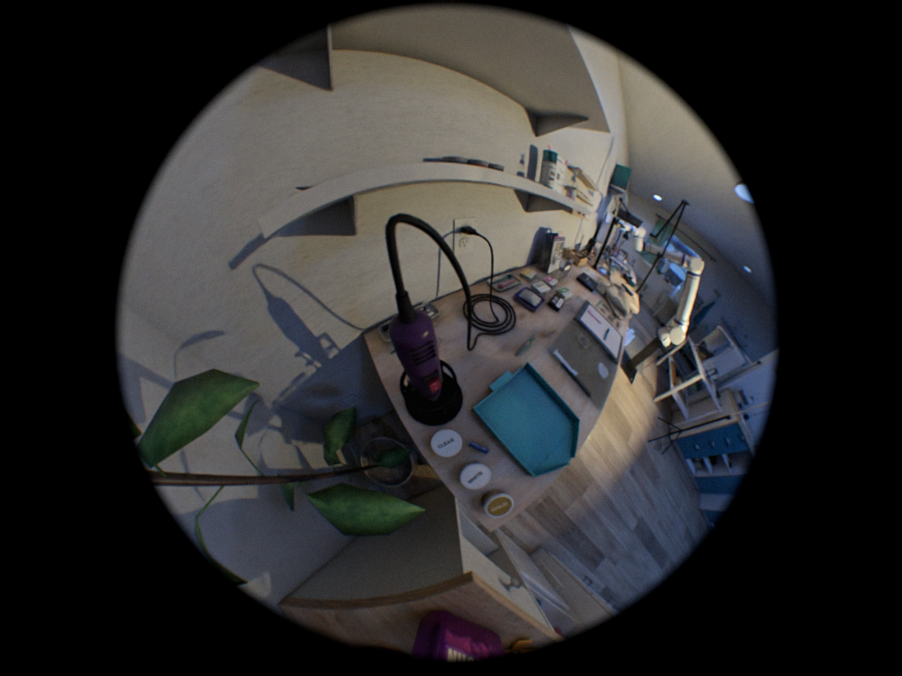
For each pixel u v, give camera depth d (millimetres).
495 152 216
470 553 101
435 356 151
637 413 685
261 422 220
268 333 226
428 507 393
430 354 145
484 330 434
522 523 414
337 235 225
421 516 319
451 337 426
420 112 90
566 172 322
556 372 352
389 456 440
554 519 368
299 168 80
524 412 297
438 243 96
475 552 110
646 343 1203
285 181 80
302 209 54
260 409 245
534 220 484
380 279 362
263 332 213
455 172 93
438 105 82
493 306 496
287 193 99
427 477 706
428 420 292
